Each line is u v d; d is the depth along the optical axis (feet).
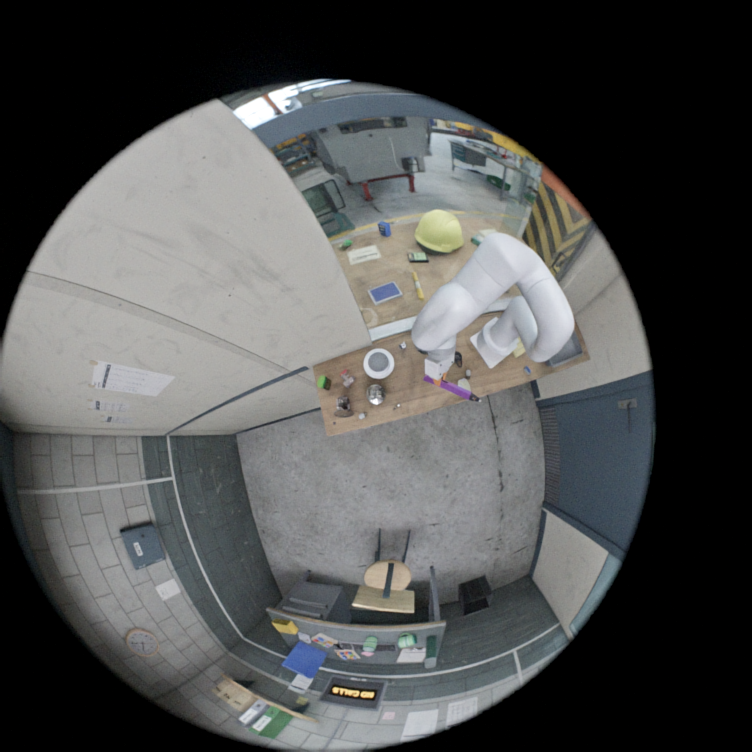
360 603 2.086
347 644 2.340
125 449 2.902
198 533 4.158
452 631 2.186
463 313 0.716
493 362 1.537
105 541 1.553
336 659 2.410
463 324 0.775
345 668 2.009
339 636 2.506
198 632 2.183
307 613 3.161
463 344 1.701
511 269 0.377
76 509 1.142
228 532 5.168
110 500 2.125
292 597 3.962
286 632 2.812
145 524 2.743
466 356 1.690
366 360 2.117
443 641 1.975
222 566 4.345
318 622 2.784
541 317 0.419
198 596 3.039
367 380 2.126
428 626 1.856
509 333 1.044
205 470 5.205
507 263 0.369
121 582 1.351
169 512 3.587
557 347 0.443
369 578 3.211
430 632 1.780
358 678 1.478
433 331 0.946
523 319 0.777
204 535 4.313
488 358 1.534
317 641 2.571
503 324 1.056
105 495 2.038
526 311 0.729
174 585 2.627
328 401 2.293
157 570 2.457
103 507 1.877
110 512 2.010
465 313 0.713
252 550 5.753
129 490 2.716
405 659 1.740
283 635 3.087
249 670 1.732
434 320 0.882
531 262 0.296
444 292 0.734
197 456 5.066
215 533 4.700
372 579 3.183
